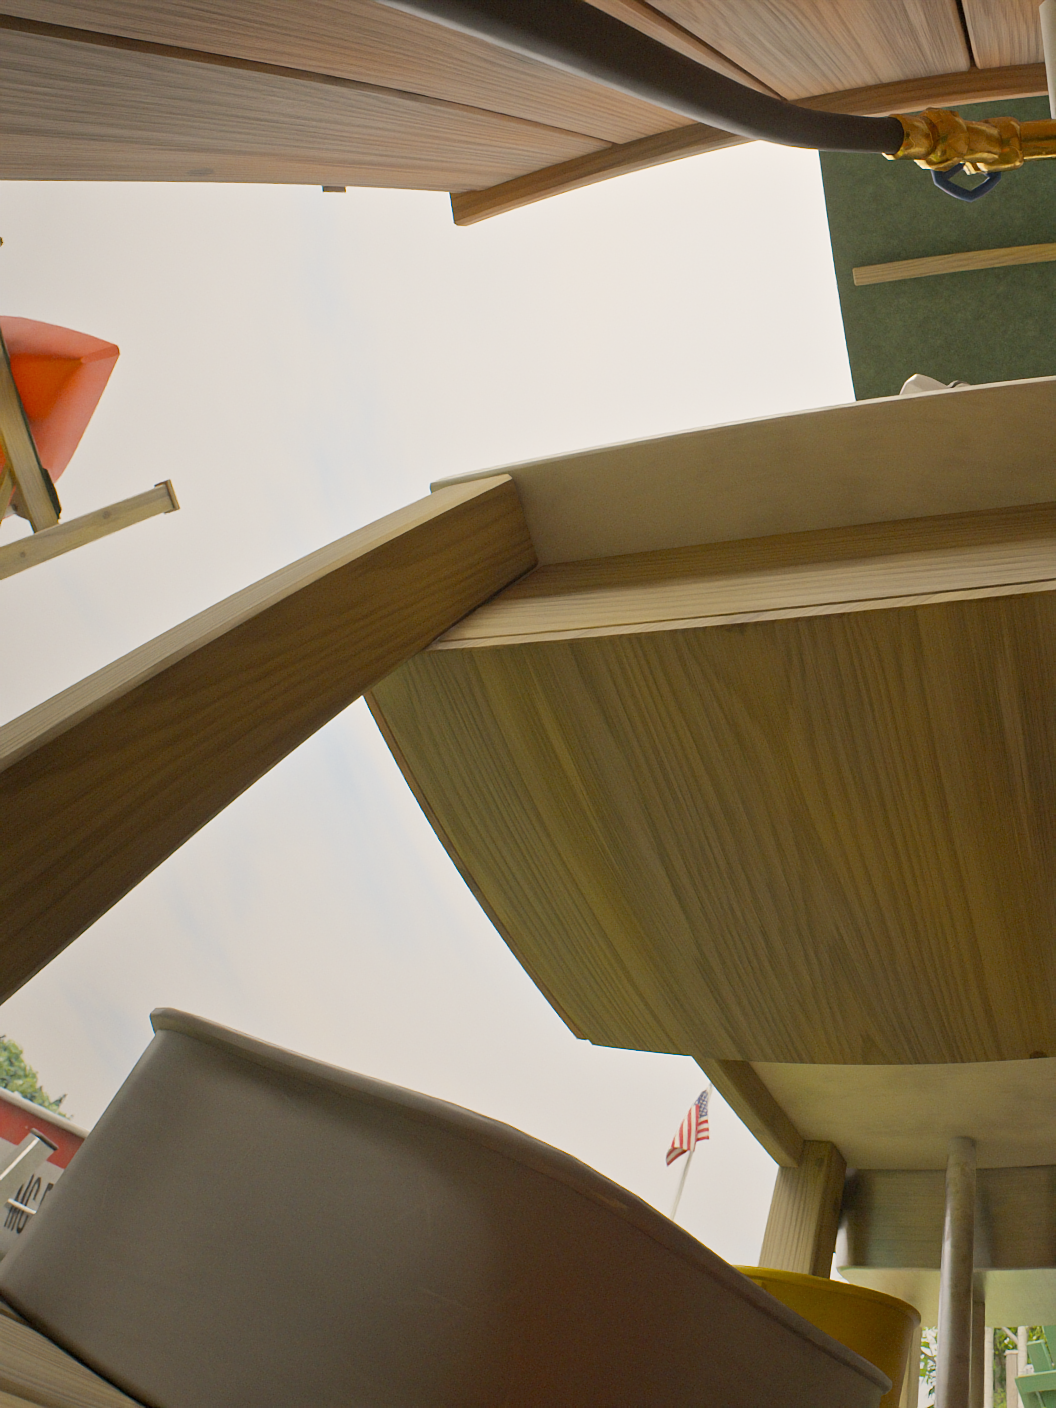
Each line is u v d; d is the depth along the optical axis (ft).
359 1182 0.407
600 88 1.188
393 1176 0.425
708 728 1.311
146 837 0.556
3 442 2.930
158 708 0.619
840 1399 0.765
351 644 1.044
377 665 1.104
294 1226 0.345
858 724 1.315
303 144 0.861
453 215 1.653
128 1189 0.303
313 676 0.940
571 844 1.421
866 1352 1.350
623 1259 0.510
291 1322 0.270
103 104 0.435
